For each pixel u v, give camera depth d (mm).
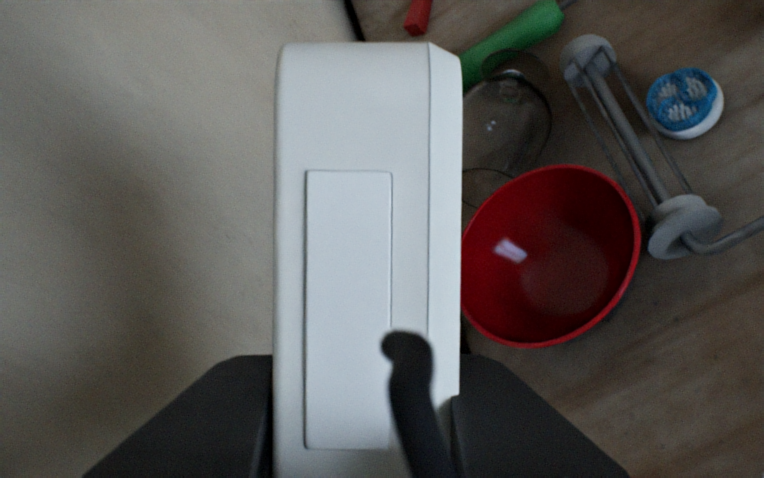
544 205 621
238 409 214
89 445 309
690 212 539
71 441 303
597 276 603
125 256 383
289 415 219
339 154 217
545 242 630
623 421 561
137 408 339
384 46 225
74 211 370
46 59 412
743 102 608
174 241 421
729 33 637
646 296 588
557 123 688
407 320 218
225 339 413
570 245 623
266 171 546
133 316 366
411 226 217
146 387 350
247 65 610
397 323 218
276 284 219
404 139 216
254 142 554
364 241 215
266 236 501
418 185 217
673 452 536
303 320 218
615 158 645
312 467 219
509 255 629
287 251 218
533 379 608
